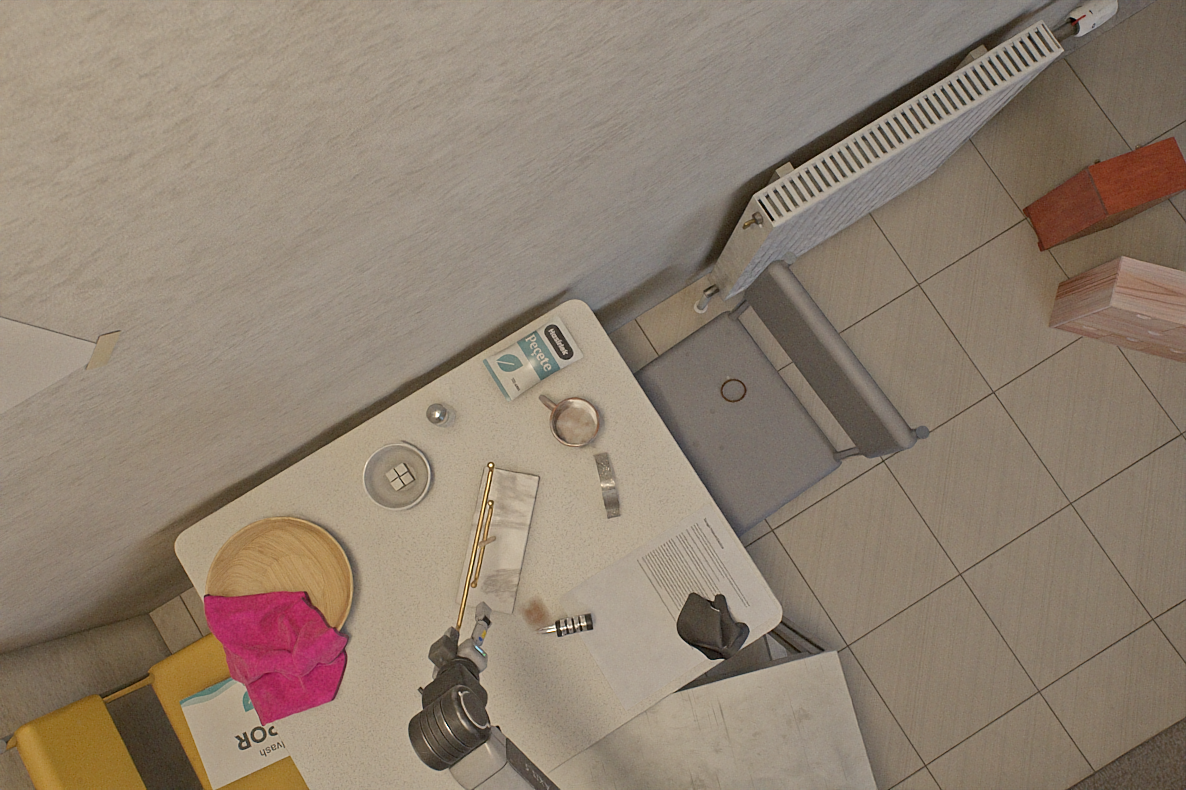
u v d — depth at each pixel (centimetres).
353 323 104.8
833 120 149.8
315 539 142.7
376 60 59.0
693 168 127.2
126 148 52.9
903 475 220.5
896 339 224.5
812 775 149.7
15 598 133.3
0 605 132.3
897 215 228.2
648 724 150.7
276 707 140.4
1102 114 231.1
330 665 142.4
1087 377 223.2
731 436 173.2
